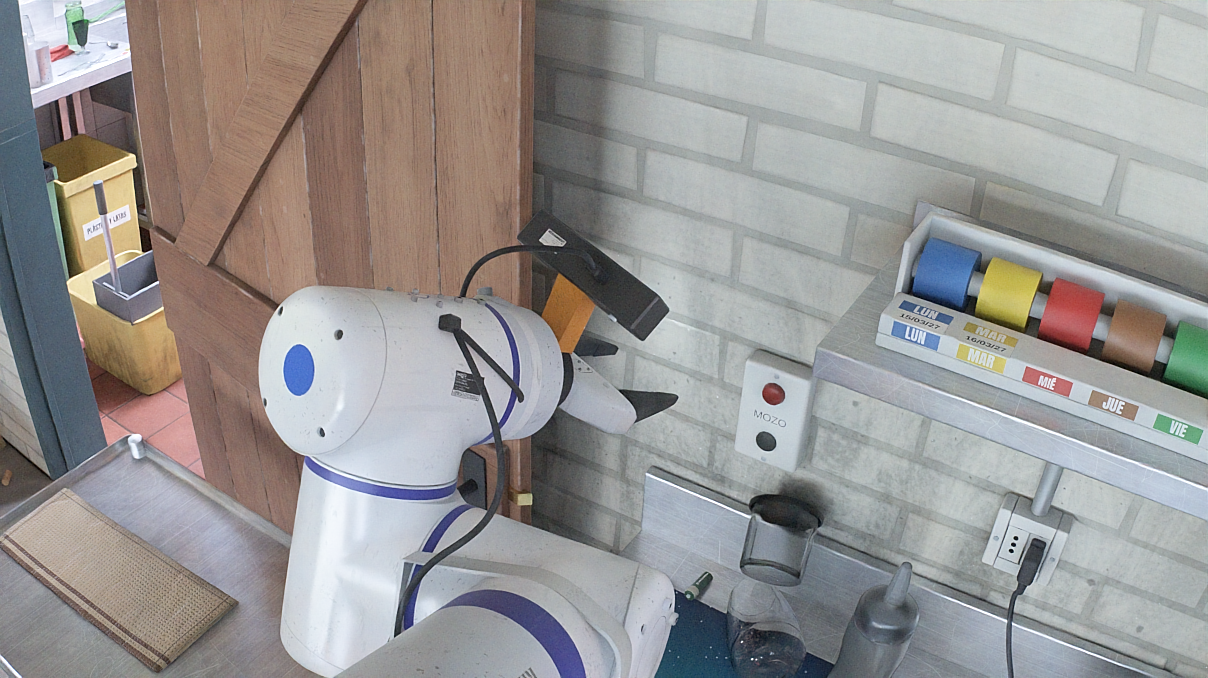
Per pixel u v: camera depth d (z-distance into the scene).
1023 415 0.763
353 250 1.296
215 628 1.289
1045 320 0.801
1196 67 0.797
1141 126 0.850
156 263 1.705
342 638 0.630
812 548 1.252
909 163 0.996
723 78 1.065
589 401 0.761
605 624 0.560
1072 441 0.743
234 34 1.296
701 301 1.207
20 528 1.390
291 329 0.599
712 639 1.237
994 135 0.933
